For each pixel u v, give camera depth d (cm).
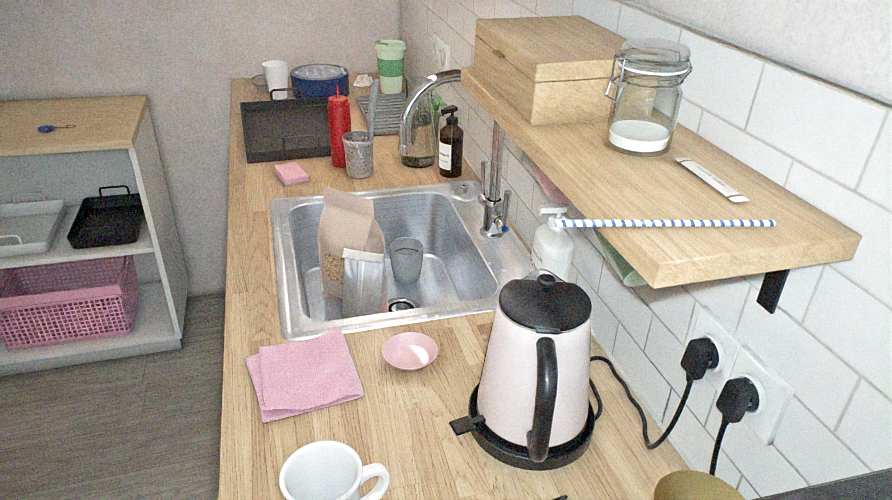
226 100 231.9
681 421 88.4
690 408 85.9
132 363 233.6
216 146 239.3
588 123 79.3
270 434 90.0
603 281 105.2
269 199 149.7
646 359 95.2
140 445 202.3
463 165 169.4
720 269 54.5
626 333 100.0
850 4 57.2
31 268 238.5
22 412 213.0
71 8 205.2
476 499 81.9
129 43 214.4
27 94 214.3
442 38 181.8
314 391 95.2
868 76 56.3
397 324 111.3
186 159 238.9
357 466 71.1
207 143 237.9
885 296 56.1
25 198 229.9
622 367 102.6
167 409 215.2
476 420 87.8
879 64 55.2
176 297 232.0
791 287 66.1
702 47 75.0
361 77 225.4
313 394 94.8
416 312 114.2
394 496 81.9
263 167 164.6
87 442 203.0
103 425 208.9
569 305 80.3
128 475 192.8
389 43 212.6
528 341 78.6
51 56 210.5
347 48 234.0
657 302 90.4
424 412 94.2
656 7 84.3
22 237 215.2
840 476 63.3
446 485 83.5
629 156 70.9
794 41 63.5
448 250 154.7
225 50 223.3
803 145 62.5
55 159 225.8
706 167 68.9
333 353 101.7
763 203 62.0
